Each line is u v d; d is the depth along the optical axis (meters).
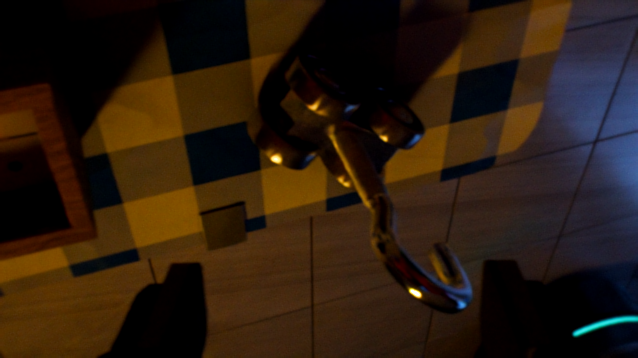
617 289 2.110
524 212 1.803
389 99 0.301
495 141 0.360
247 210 0.337
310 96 0.265
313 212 0.353
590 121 1.628
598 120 1.635
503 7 0.300
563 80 1.501
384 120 0.287
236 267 1.589
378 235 0.238
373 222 0.248
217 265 1.563
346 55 0.291
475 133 0.350
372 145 0.298
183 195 0.317
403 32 0.292
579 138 1.659
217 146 0.303
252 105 0.294
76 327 1.558
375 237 0.239
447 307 0.232
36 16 0.219
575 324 1.989
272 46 0.276
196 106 0.285
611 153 1.743
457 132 0.346
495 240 1.851
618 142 1.720
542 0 0.304
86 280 1.463
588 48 1.457
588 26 1.415
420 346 2.128
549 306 0.161
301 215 0.352
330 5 0.272
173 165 0.303
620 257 2.138
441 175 0.365
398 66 0.304
